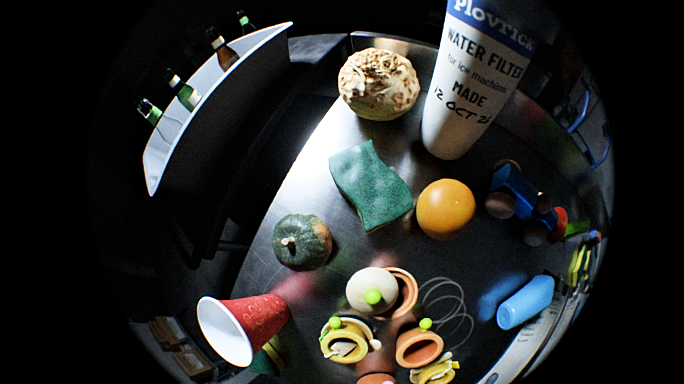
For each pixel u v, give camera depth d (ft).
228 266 3.427
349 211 0.700
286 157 2.353
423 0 3.865
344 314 0.535
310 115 2.606
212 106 0.721
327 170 0.783
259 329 0.317
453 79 0.341
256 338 0.276
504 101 0.297
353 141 0.825
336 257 0.634
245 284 0.614
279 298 0.569
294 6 4.991
